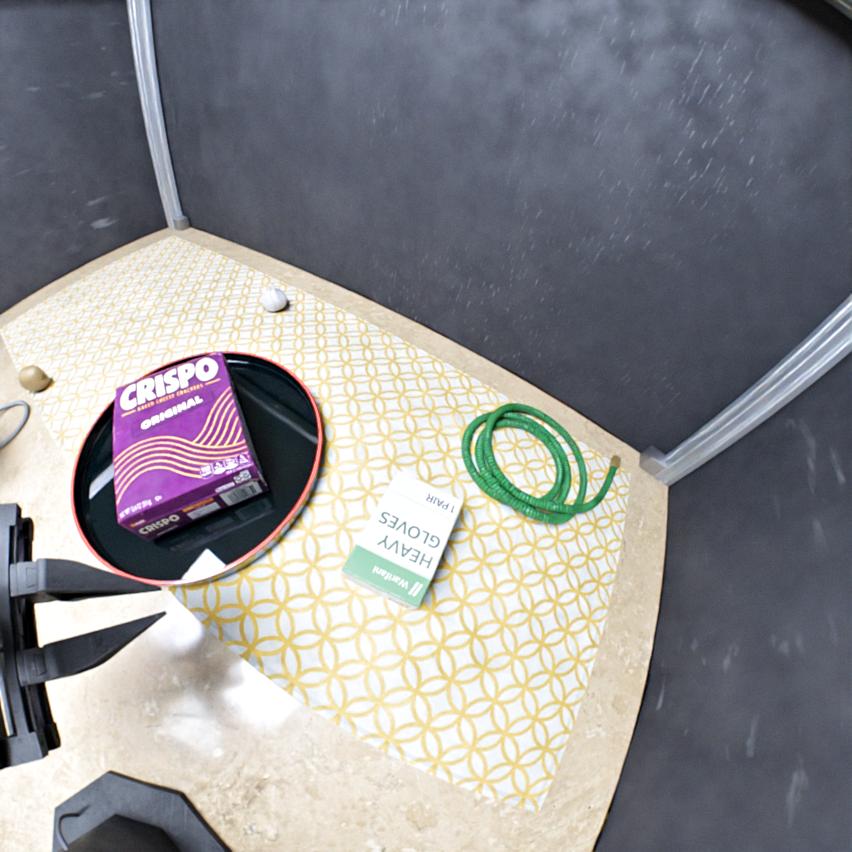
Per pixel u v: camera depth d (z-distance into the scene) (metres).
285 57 0.294
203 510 0.295
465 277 0.497
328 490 0.377
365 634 0.298
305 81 0.324
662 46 0.157
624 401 0.510
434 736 0.253
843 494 0.192
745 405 0.360
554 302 0.455
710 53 0.138
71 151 0.321
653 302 0.378
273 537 0.309
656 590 0.402
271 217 0.563
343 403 0.455
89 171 0.386
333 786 0.205
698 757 0.189
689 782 0.176
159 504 0.248
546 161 0.313
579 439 0.535
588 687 0.308
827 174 0.150
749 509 0.318
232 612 0.273
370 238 0.519
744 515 0.322
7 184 0.243
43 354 0.353
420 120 0.329
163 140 0.473
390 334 0.569
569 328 0.474
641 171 0.269
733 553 0.312
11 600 0.085
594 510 0.456
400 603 0.308
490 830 0.202
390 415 0.463
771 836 0.083
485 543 0.388
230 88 0.353
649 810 0.186
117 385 0.370
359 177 0.435
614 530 0.444
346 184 0.451
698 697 0.241
